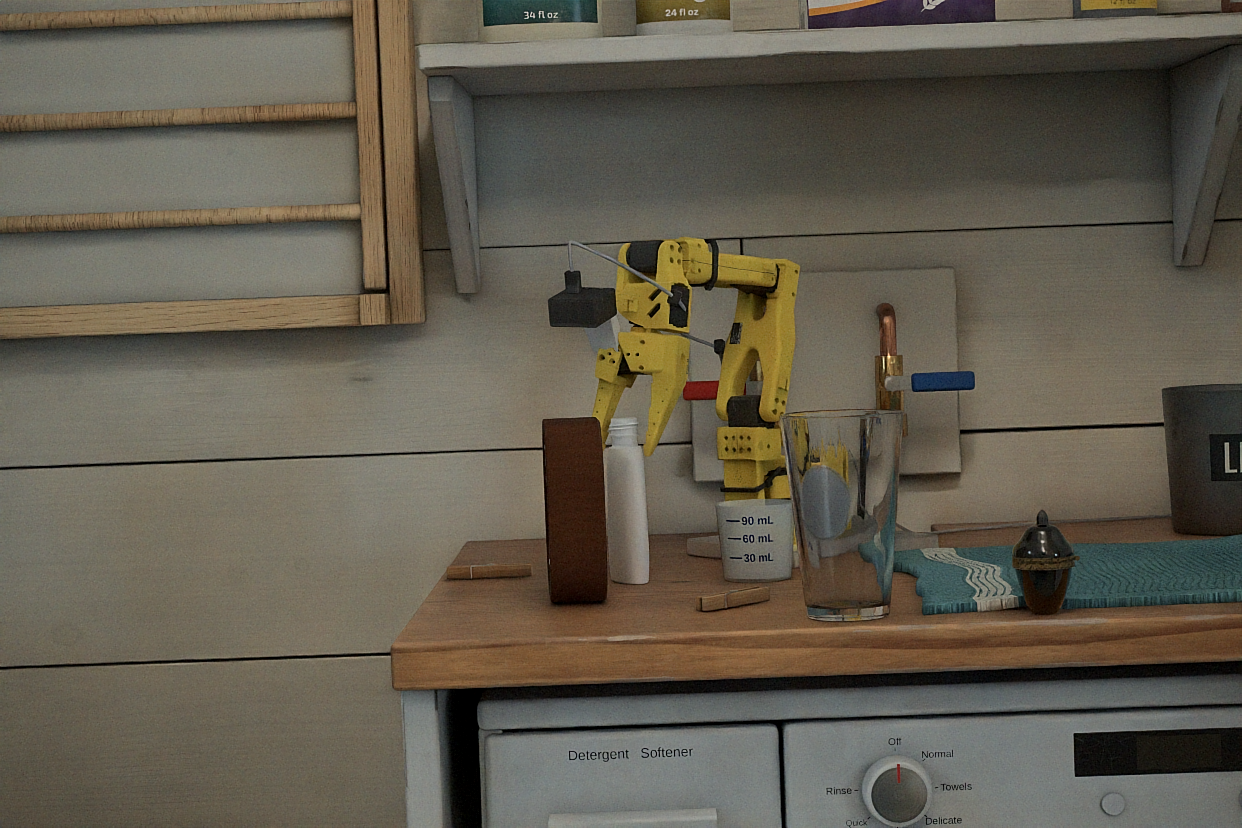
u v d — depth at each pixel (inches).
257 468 95.85
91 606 96.22
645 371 79.35
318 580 96.06
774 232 95.03
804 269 95.17
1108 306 95.10
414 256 93.44
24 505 96.04
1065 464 95.44
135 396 95.69
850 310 94.41
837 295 94.38
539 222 95.12
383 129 93.24
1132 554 81.27
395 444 95.66
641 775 70.25
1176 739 69.95
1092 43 82.63
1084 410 95.32
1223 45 85.04
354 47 93.23
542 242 95.16
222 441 95.74
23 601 96.25
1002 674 71.56
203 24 94.36
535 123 94.92
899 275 94.31
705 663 68.23
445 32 94.81
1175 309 95.07
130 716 96.43
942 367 94.48
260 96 94.48
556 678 68.30
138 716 96.42
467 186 90.07
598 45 82.79
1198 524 87.65
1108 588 72.91
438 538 95.91
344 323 93.62
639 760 70.23
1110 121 94.63
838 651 68.16
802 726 70.17
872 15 86.20
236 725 96.39
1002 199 94.85
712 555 86.28
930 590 72.88
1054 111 94.64
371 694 96.26
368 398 95.58
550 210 95.09
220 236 94.79
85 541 96.09
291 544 95.99
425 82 94.89
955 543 88.21
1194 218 91.29
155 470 95.90
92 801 96.63
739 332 85.12
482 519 95.84
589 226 95.11
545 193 95.06
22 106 94.62
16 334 93.80
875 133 94.77
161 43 94.42
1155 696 70.02
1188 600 70.24
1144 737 69.96
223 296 94.92
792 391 94.60
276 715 96.35
